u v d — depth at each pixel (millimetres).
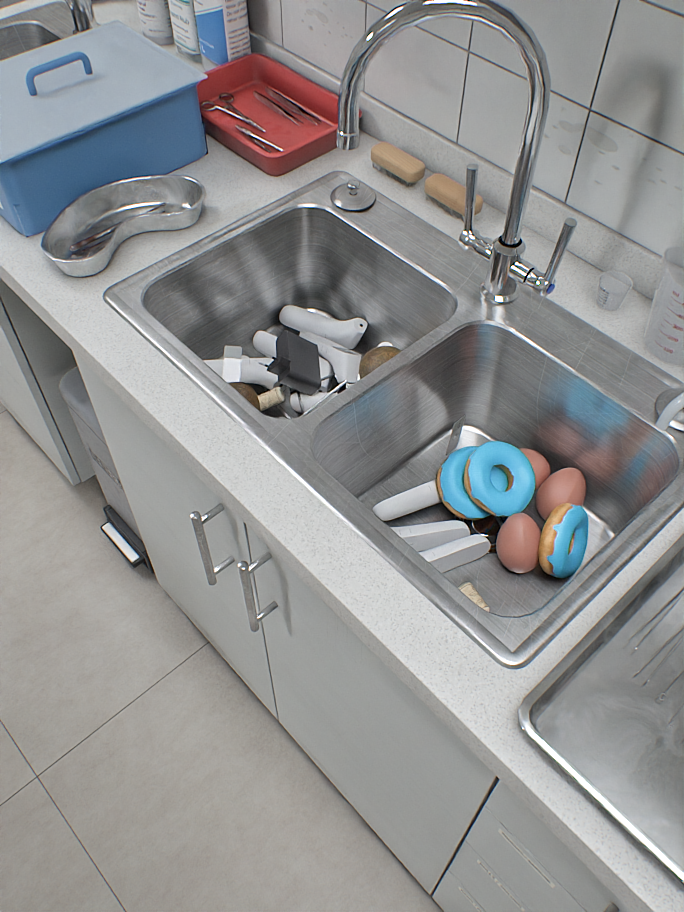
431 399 1068
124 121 1109
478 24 1024
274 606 1036
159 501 1237
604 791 667
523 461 1011
